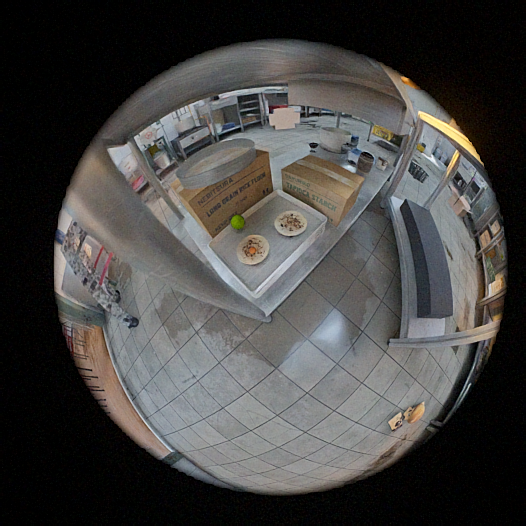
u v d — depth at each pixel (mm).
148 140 849
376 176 795
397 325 593
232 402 494
